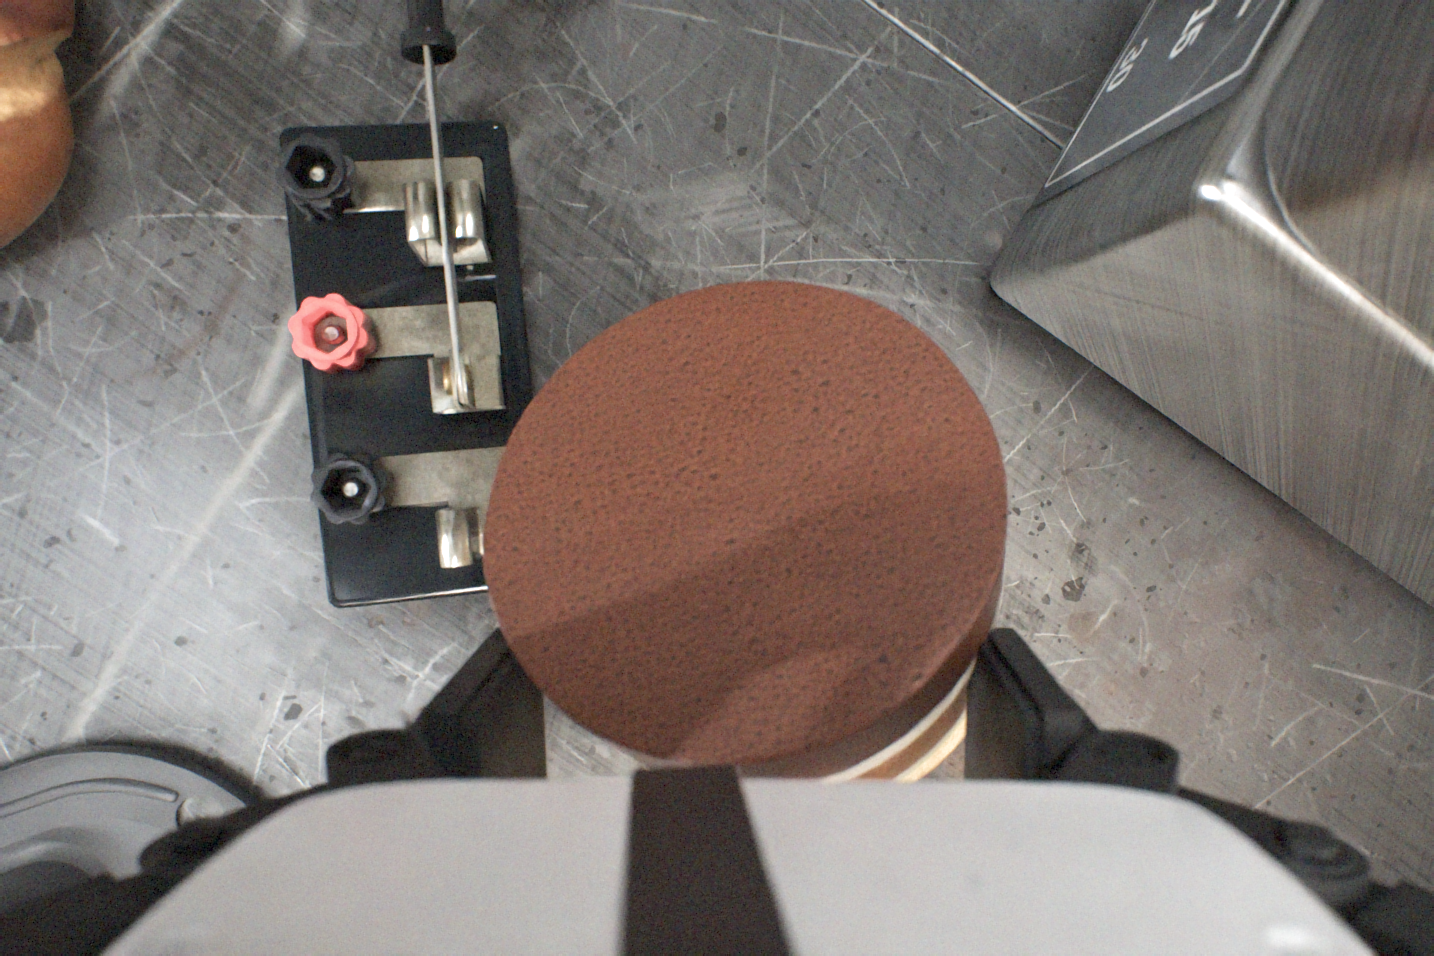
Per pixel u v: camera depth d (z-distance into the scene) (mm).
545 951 65
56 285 213
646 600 151
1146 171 177
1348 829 276
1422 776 280
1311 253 157
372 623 227
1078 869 78
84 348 214
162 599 218
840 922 69
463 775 130
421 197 191
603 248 234
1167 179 166
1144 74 209
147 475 217
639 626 150
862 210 246
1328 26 143
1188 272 177
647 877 72
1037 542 256
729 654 145
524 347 220
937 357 160
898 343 163
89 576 215
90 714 216
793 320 169
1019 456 255
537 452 167
